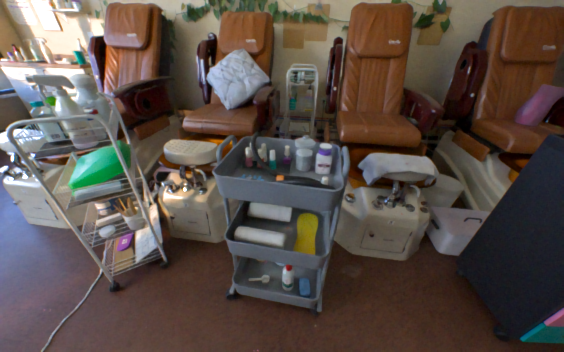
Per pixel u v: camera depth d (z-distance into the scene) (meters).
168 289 1.066
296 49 2.365
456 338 0.923
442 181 1.595
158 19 1.861
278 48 2.376
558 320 0.740
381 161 1.067
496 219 0.942
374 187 1.266
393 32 1.603
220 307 1.002
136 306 0.994
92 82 0.891
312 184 0.580
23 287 1.053
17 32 2.535
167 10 2.282
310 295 0.974
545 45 1.544
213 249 1.278
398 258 1.246
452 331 0.946
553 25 1.523
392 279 1.148
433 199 1.491
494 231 0.949
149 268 1.160
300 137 2.739
